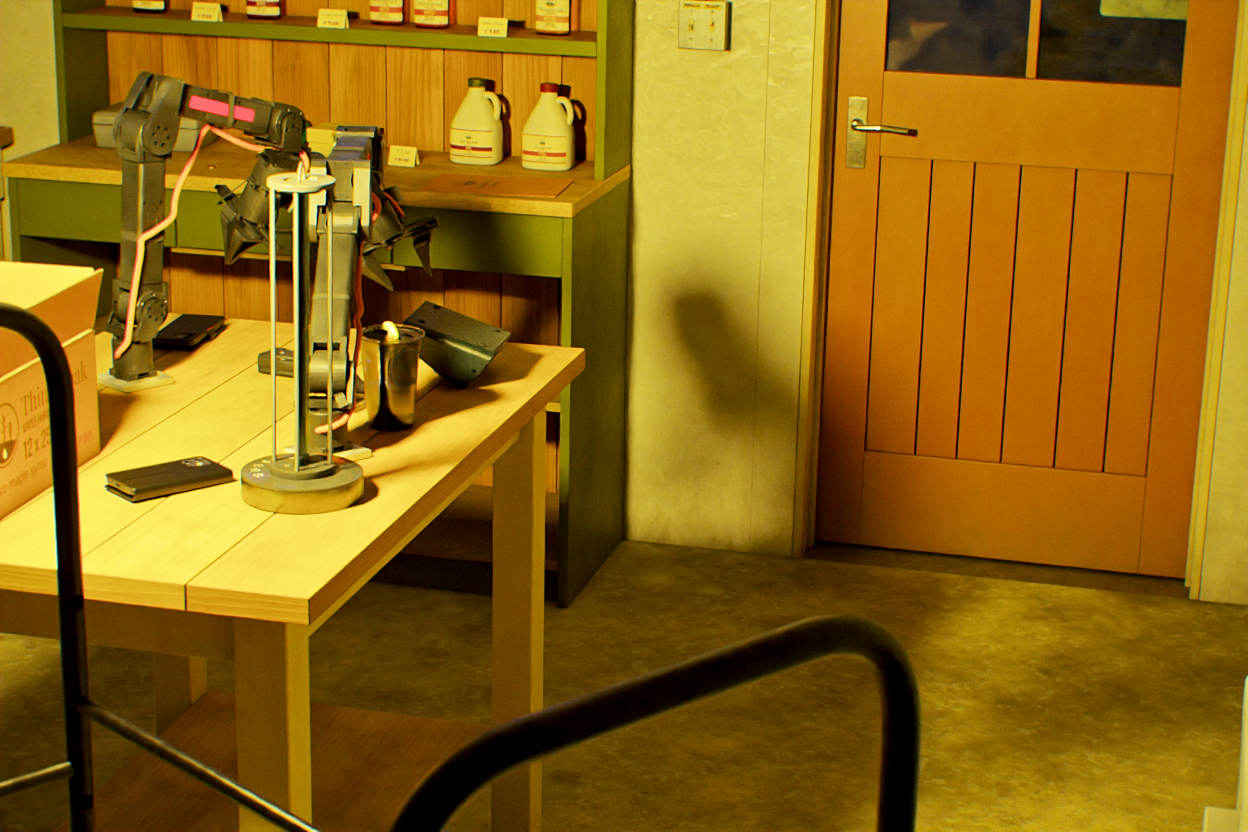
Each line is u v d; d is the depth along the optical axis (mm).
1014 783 4408
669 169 5385
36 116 5756
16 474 3058
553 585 5247
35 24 5689
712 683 1590
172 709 4151
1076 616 5235
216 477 3172
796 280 5380
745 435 5514
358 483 3114
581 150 5409
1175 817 4284
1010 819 4264
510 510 3879
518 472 3857
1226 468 5246
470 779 1458
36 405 3097
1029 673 4917
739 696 4774
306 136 5477
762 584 5390
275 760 2918
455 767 1457
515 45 5155
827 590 5361
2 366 2988
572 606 5236
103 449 3324
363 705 4697
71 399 2599
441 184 5097
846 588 5376
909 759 1763
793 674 4889
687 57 5303
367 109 5515
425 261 3749
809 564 5523
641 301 5489
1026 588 5397
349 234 3403
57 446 2607
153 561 2895
